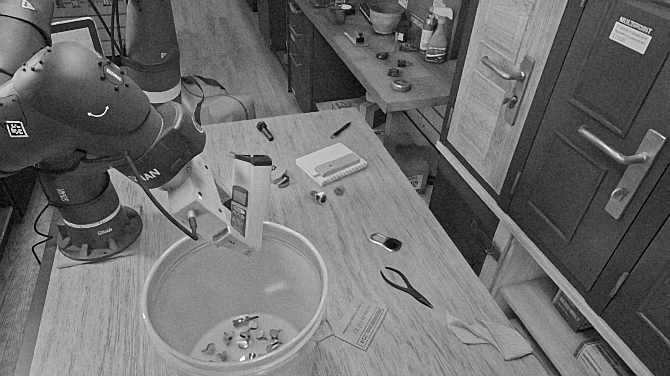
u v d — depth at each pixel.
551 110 1.170
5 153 0.468
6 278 2.024
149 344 0.978
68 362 0.940
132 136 0.488
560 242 1.215
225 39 4.327
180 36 4.344
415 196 1.405
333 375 0.938
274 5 3.659
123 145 0.487
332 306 1.072
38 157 0.488
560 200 1.185
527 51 1.218
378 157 1.564
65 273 1.121
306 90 2.897
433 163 2.402
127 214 1.242
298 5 2.745
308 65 2.746
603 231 1.074
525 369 0.964
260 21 4.109
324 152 1.546
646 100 0.921
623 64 0.952
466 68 1.499
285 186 1.420
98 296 1.071
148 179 0.532
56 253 1.171
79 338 0.984
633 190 0.972
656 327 0.981
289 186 1.421
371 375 0.941
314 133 1.671
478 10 1.390
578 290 1.186
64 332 0.994
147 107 0.498
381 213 1.337
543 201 1.246
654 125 0.913
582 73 1.058
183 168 0.562
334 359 0.966
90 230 1.125
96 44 0.950
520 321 1.610
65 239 1.166
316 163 1.494
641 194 0.965
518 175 1.321
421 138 2.593
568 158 1.136
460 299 1.102
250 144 1.599
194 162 0.624
